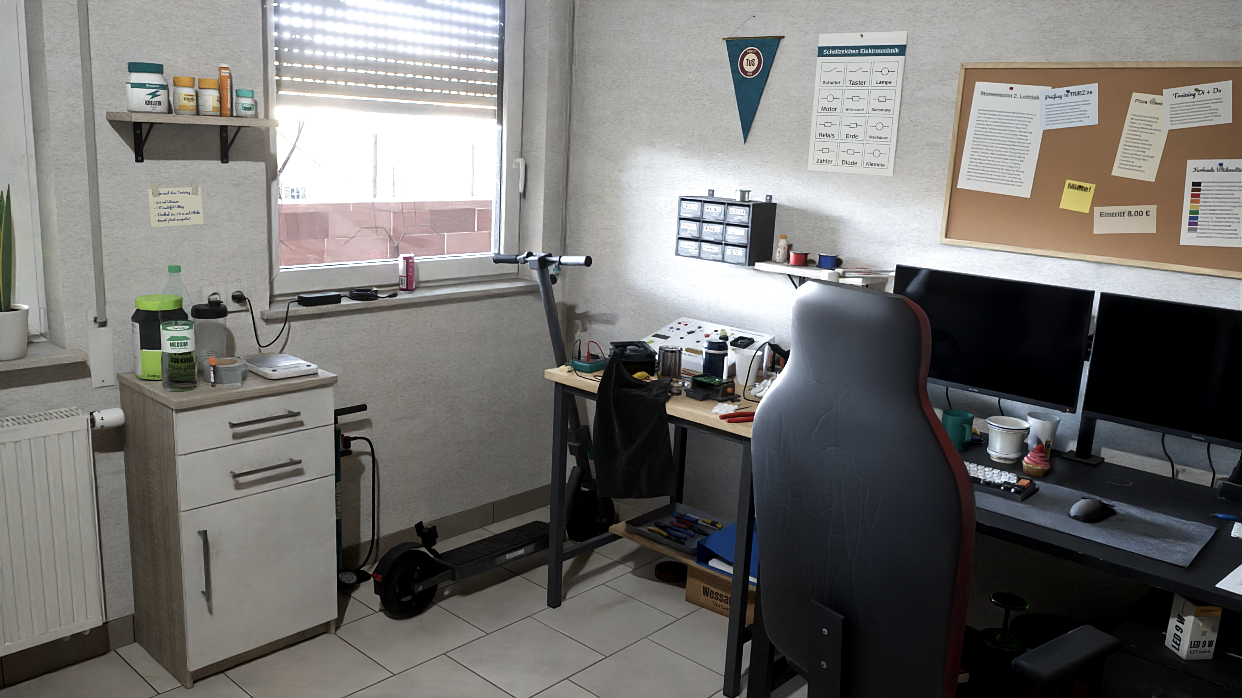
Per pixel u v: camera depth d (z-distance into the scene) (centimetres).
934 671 162.5
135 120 241.5
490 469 377.9
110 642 277.0
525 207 380.2
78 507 252.6
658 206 354.2
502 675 276.3
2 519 238.8
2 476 237.2
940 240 282.5
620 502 386.8
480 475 374.5
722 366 289.5
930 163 283.0
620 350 284.1
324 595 286.3
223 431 253.2
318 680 268.8
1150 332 233.4
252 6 275.3
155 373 257.5
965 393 284.8
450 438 359.8
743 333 324.8
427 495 356.6
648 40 347.5
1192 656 191.4
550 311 339.7
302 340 306.7
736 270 334.5
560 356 345.1
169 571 258.3
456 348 354.2
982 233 274.5
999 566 284.4
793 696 273.1
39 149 250.0
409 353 338.8
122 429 268.1
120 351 265.5
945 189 281.0
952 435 258.7
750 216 311.0
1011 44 263.2
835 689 177.7
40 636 250.6
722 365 289.4
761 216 314.8
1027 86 260.9
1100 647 173.5
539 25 362.3
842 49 296.6
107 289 260.0
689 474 360.6
